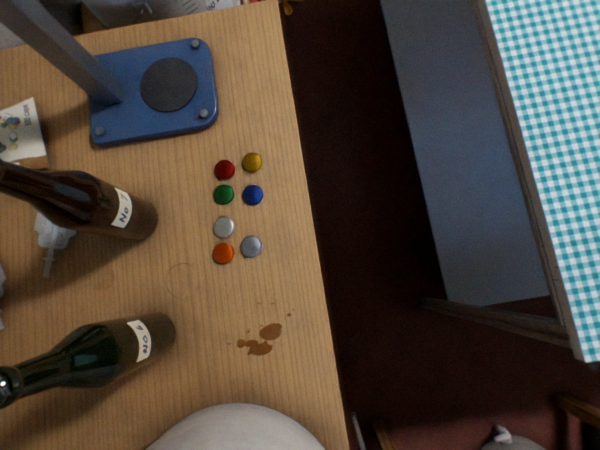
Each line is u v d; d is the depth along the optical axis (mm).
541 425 1270
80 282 526
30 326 521
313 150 1470
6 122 542
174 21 579
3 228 546
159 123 538
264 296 506
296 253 512
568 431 1262
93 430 495
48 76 579
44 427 499
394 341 1342
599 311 516
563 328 558
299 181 527
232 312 506
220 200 524
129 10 643
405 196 1419
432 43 1261
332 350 491
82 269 529
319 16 1556
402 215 1409
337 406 479
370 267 1388
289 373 489
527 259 1135
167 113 539
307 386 485
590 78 567
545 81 571
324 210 1431
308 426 478
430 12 1278
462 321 1337
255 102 550
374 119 1473
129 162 549
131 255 527
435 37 1263
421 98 1234
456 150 1200
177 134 550
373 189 1431
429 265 1375
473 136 1203
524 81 573
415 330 1343
